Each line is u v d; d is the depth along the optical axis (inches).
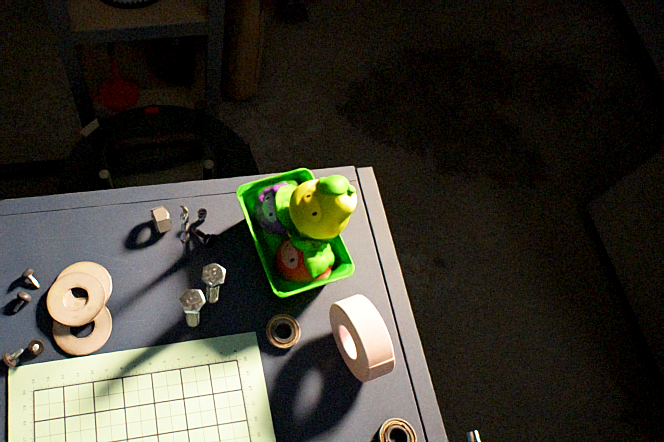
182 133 40.59
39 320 22.02
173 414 20.55
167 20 51.34
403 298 22.78
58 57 73.01
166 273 22.94
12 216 23.88
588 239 63.59
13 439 20.08
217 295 21.84
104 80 66.75
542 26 76.98
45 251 23.24
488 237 63.44
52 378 21.00
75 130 68.33
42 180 65.34
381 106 70.77
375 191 24.83
